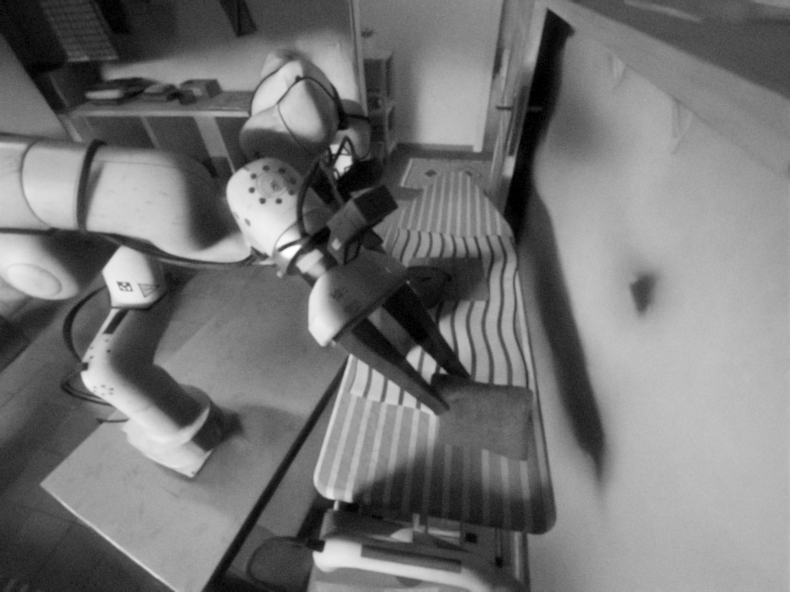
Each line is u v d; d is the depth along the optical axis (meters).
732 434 0.352
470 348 0.697
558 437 0.857
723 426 0.365
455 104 3.287
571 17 0.426
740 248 0.369
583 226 0.850
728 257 0.385
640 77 0.634
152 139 2.752
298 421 0.661
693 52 0.185
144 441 0.568
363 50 2.812
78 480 0.596
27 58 2.416
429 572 0.356
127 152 0.284
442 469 0.534
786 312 0.309
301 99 0.385
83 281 0.342
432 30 2.912
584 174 0.882
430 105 3.338
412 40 2.992
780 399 0.305
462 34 2.889
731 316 0.372
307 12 1.950
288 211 0.302
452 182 1.223
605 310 0.680
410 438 0.571
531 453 0.545
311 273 0.311
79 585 1.118
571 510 0.727
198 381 0.736
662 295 0.501
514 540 1.112
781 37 0.213
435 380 0.315
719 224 0.404
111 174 0.274
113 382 0.449
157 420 0.532
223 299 2.101
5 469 1.403
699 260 0.431
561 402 0.865
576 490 0.715
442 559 0.359
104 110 2.165
